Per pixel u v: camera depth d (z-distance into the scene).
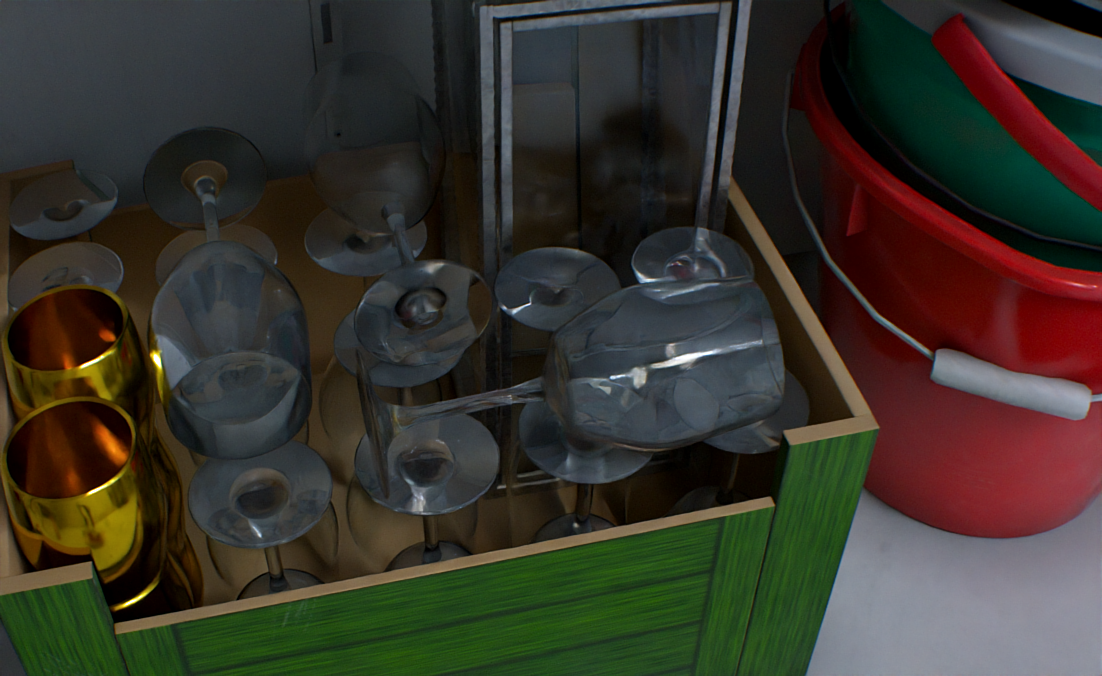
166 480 0.680
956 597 0.784
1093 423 0.707
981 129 0.597
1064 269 0.600
